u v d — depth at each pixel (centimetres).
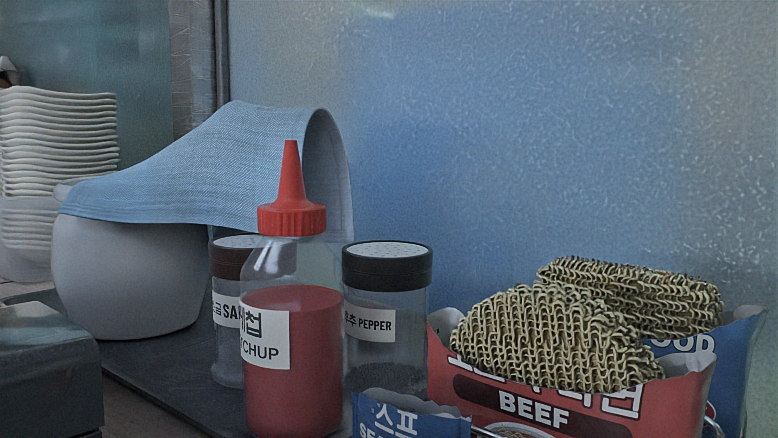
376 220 87.4
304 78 575.2
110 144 84.8
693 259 372.8
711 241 365.3
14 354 30.4
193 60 80.0
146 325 57.7
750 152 295.5
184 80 81.0
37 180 79.7
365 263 44.2
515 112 76.0
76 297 56.2
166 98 131.5
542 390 30.8
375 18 82.9
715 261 365.1
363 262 44.3
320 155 53.4
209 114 82.5
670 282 36.9
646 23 76.3
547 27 73.8
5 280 79.6
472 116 77.3
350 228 52.6
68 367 31.4
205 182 52.2
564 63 76.5
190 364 52.9
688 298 36.4
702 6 355.2
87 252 55.2
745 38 343.1
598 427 29.6
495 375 33.4
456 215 79.7
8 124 79.3
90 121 82.1
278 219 38.8
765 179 344.1
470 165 78.2
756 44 340.0
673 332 36.7
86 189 54.9
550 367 31.7
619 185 78.9
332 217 53.2
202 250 60.7
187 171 52.7
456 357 34.2
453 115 78.1
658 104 80.3
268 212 39.0
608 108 76.8
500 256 78.9
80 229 55.4
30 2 143.3
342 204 52.9
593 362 30.3
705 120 360.5
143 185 53.4
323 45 554.7
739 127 297.0
